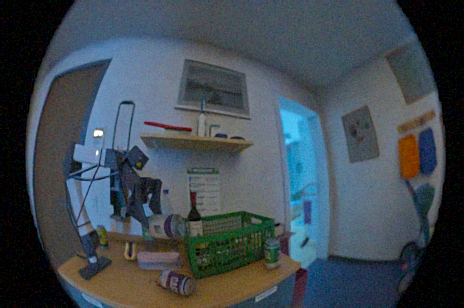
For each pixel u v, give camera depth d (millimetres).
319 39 888
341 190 1369
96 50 488
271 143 1119
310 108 1590
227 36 986
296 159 6672
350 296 434
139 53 722
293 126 4401
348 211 1216
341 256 1119
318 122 1673
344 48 868
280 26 854
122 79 641
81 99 438
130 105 661
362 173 1096
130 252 351
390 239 500
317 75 1422
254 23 852
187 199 739
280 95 1310
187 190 750
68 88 330
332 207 1466
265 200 982
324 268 1101
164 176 704
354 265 826
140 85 709
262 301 304
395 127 636
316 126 1709
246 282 339
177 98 803
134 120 665
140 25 628
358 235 983
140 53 727
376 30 379
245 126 1030
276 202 1026
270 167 1063
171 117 785
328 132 1613
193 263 360
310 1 528
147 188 334
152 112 730
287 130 4770
